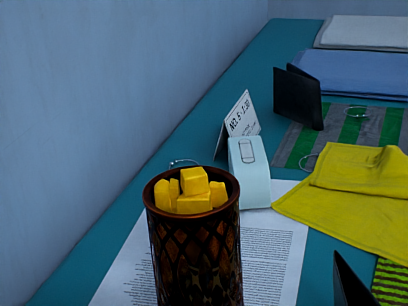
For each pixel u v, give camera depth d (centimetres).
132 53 105.1
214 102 122.5
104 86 97.1
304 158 100.2
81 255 81.4
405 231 81.2
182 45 125.8
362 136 105.6
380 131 106.8
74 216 92.3
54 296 74.6
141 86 109.6
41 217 84.2
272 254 78.9
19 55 76.3
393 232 81.2
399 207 86.1
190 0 127.5
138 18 106.0
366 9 177.1
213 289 63.1
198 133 110.8
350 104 117.3
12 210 78.0
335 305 64.6
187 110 131.8
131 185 96.5
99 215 99.6
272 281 74.4
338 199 89.0
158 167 100.8
